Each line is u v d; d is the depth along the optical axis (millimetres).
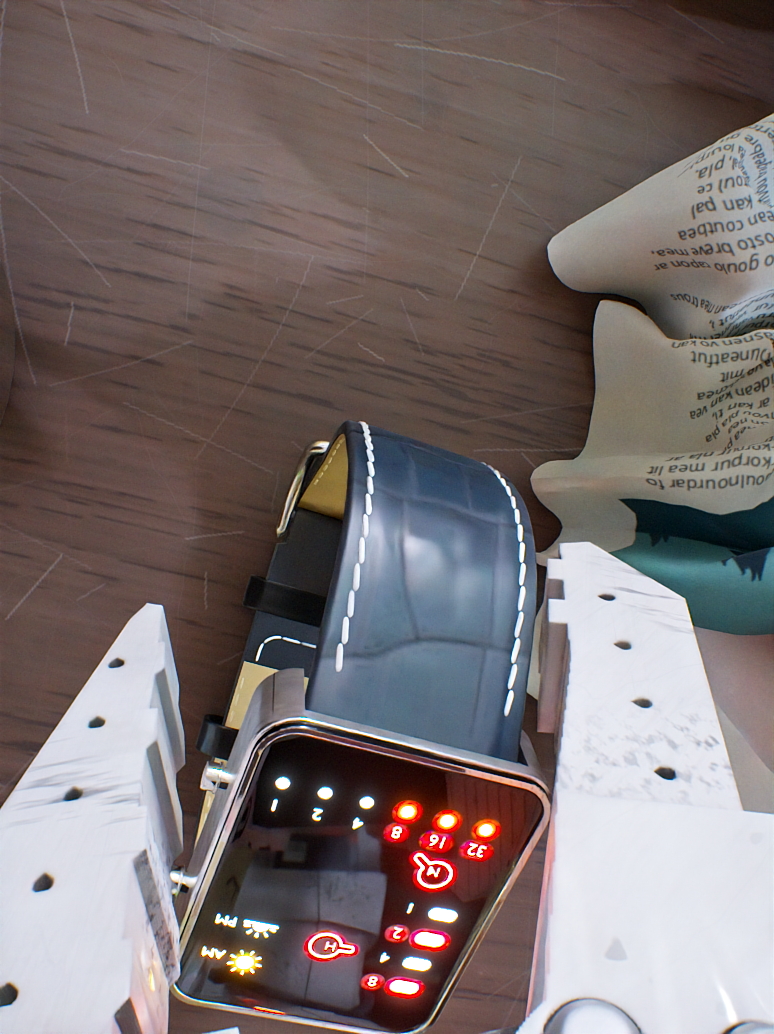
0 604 144
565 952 56
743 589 127
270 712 86
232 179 152
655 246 144
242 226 153
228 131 152
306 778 86
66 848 77
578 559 116
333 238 157
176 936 89
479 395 163
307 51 155
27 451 145
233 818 87
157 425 150
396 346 159
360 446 108
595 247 149
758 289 140
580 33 167
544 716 111
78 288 147
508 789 89
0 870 75
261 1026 155
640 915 58
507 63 164
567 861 62
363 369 158
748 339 144
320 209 156
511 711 94
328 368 157
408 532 98
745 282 139
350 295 157
